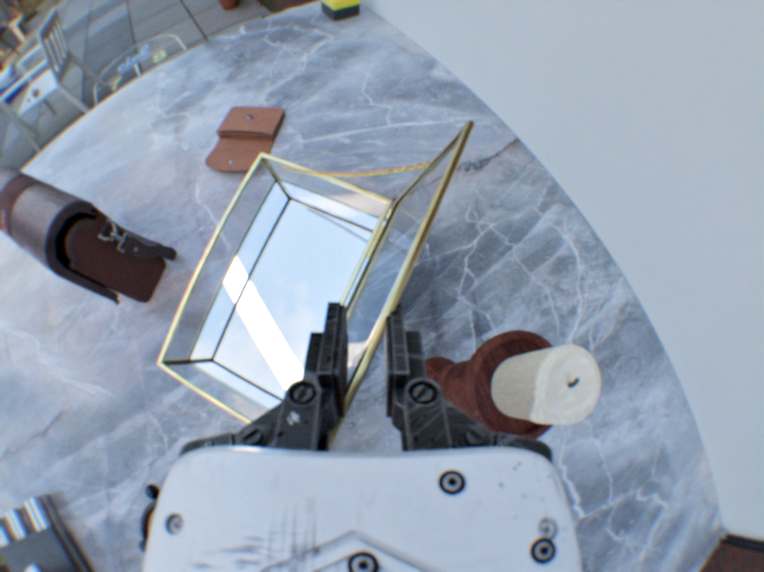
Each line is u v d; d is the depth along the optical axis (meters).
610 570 0.327
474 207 0.481
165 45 1.853
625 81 0.288
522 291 0.449
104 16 2.143
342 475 0.067
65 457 0.340
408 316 0.432
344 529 0.057
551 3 0.299
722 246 0.268
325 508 0.061
